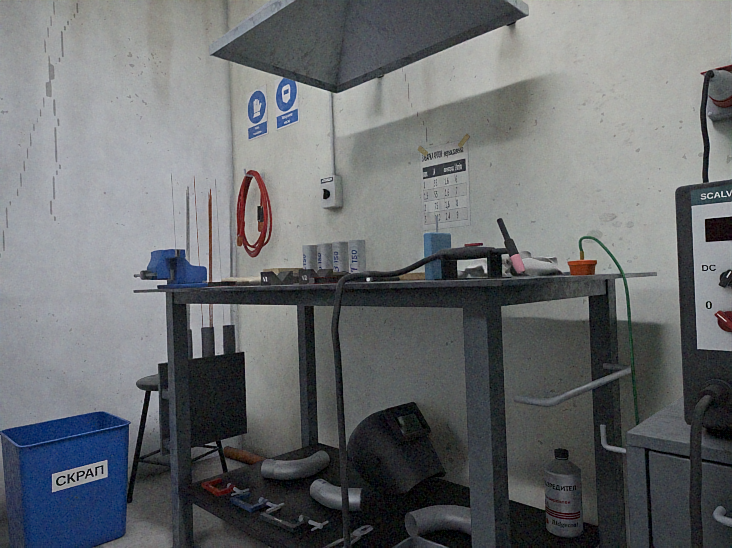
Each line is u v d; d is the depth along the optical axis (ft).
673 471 2.713
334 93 7.482
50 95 7.394
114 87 8.006
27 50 7.218
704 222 2.708
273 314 8.623
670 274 4.538
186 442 5.813
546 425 5.351
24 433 6.343
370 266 7.050
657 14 4.574
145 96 8.335
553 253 5.262
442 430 6.266
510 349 5.616
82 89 7.689
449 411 6.189
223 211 9.243
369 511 4.964
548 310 5.310
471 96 5.895
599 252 4.949
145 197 8.283
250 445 9.172
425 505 5.051
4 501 6.880
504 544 3.043
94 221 7.744
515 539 4.352
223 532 6.237
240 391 6.773
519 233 5.516
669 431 2.869
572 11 5.087
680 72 4.459
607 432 4.305
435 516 4.475
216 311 9.088
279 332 8.516
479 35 5.317
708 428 2.829
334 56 6.392
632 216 4.741
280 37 5.837
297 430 8.233
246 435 9.256
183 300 5.596
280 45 5.924
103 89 7.893
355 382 7.296
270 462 5.864
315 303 4.071
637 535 2.841
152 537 6.186
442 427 6.266
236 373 6.740
